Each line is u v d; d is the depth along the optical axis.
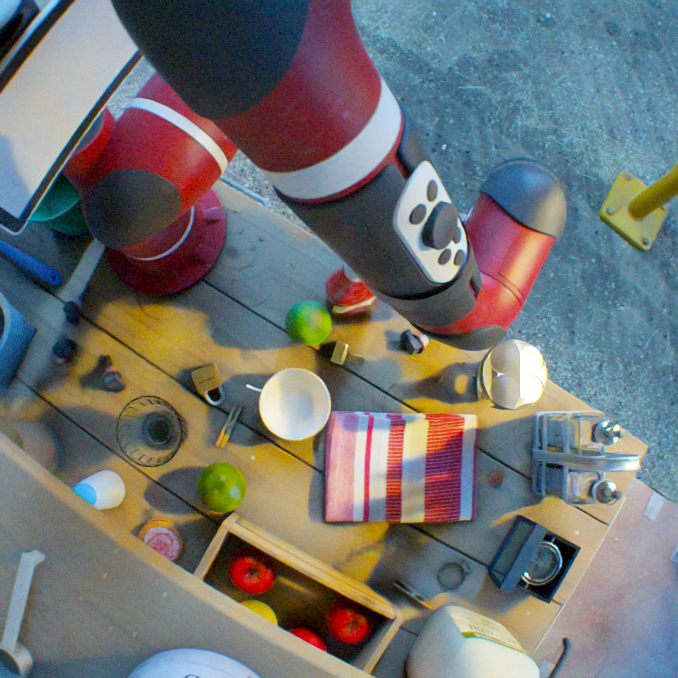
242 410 0.886
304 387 0.884
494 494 0.883
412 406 0.895
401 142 0.312
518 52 1.964
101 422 0.875
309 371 0.843
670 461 1.803
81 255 0.906
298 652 0.375
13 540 0.373
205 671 0.330
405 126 0.316
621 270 1.874
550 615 0.861
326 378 0.896
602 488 0.675
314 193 0.312
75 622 0.368
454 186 1.885
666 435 1.805
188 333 0.897
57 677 0.361
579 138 1.928
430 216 0.354
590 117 1.942
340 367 0.899
